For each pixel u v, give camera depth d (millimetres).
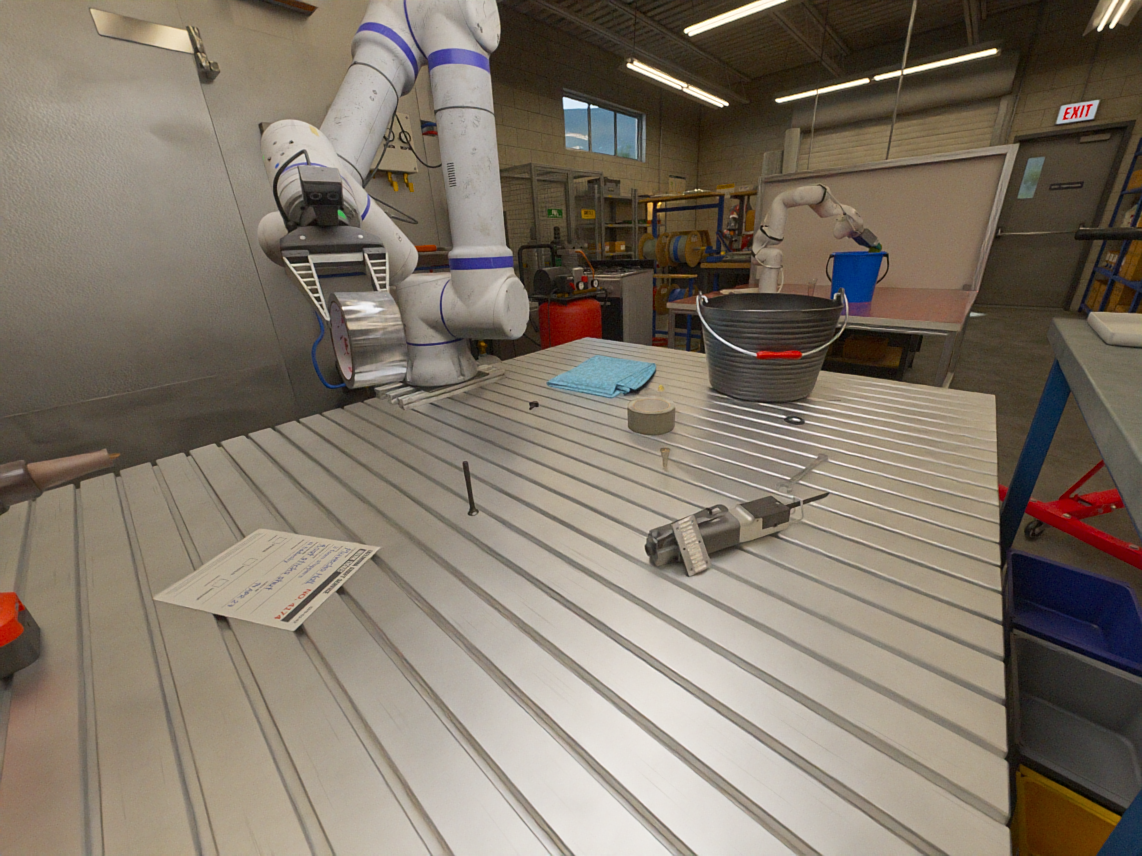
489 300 1033
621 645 451
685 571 530
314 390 1839
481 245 1013
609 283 2914
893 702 374
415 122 1924
